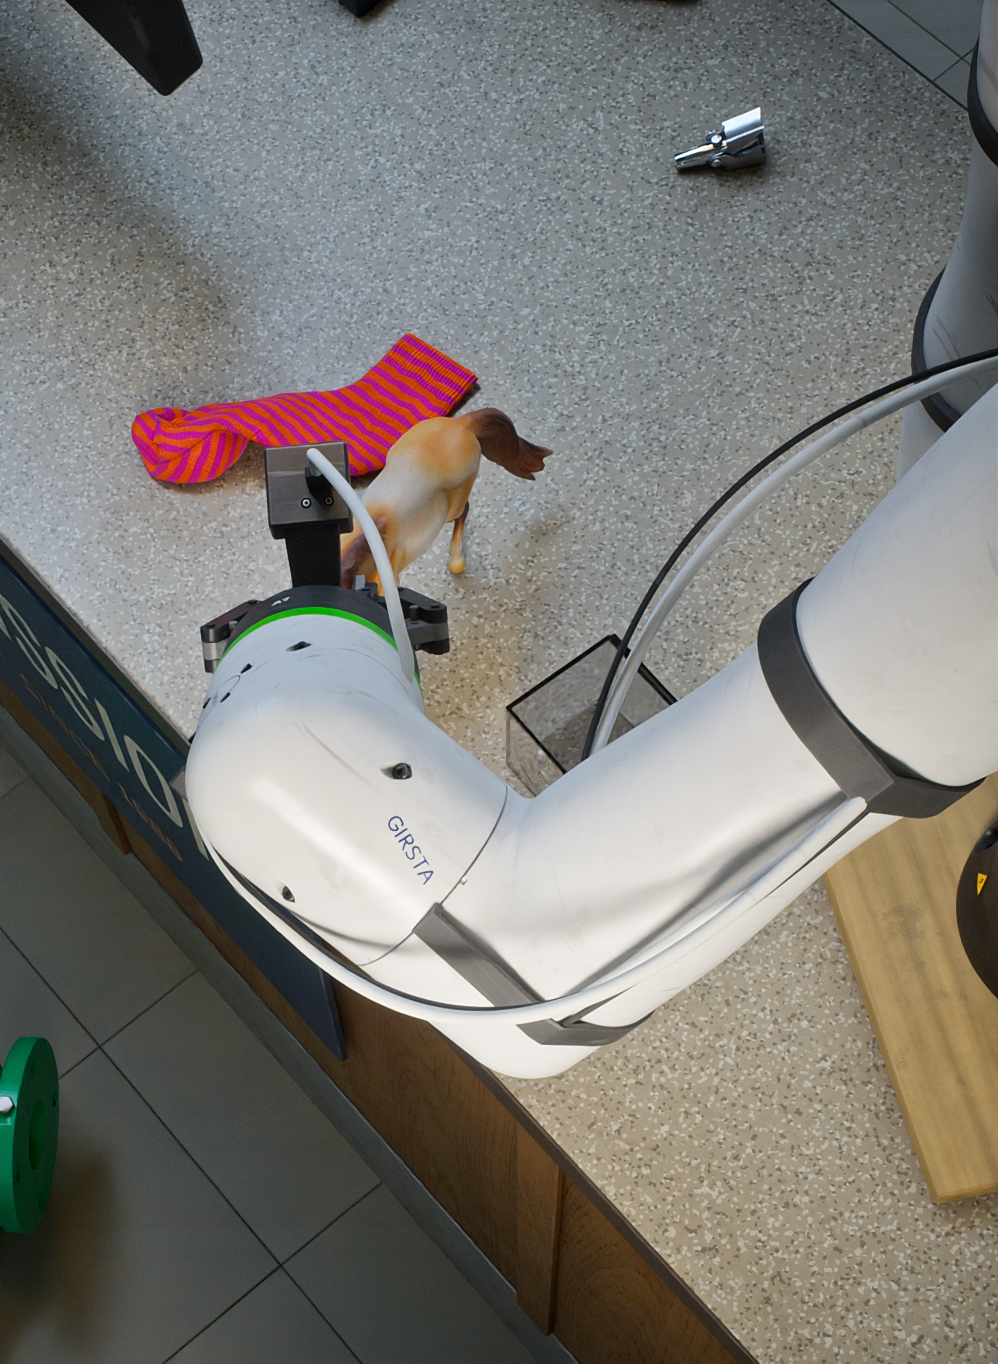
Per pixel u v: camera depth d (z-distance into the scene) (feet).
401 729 3.012
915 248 4.766
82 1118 7.444
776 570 4.510
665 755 2.844
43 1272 7.256
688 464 4.624
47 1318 7.197
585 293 4.808
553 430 4.687
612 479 4.628
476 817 3.019
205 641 3.792
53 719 6.204
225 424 4.624
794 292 4.756
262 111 5.074
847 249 4.783
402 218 4.928
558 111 4.994
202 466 4.670
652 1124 4.096
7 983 7.658
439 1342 7.049
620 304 4.789
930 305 3.487
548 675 4.469
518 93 5.023
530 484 4.643
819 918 4.219
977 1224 3.975
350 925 3.045
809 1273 3.968
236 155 5.035
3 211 5.037
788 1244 3.990
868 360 4.675
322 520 3.606
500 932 3.011
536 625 4.515
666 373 4.712
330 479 3.372
